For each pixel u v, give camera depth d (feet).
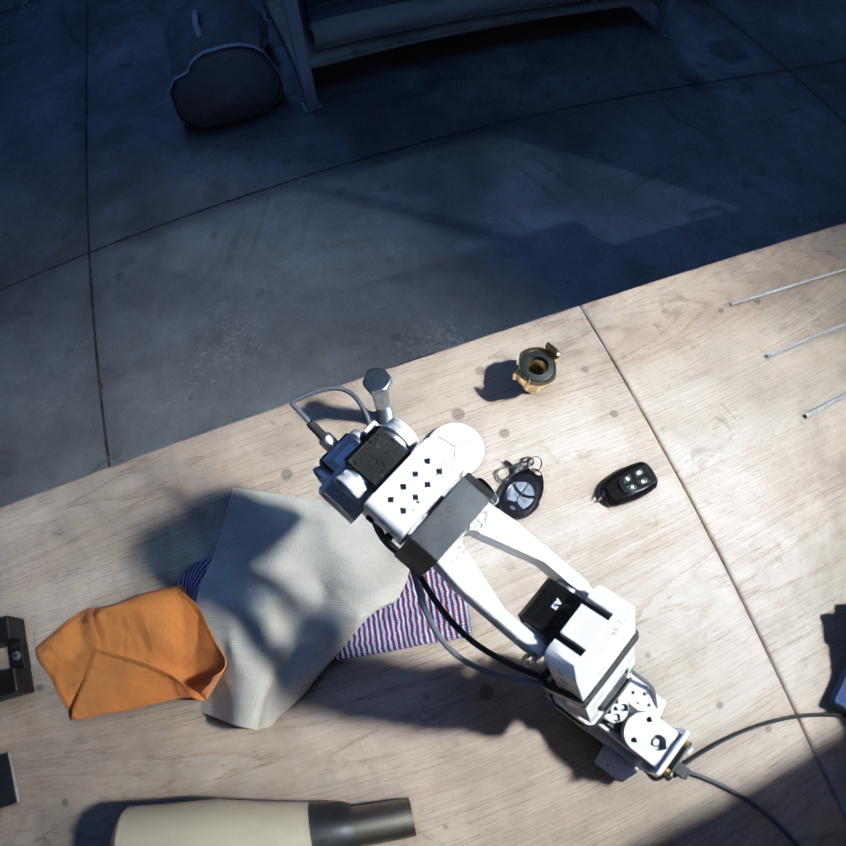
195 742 1.632
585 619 0.982
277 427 2.071
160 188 6.810
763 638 1.679
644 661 1.680
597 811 1.503
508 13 7.255
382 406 1.908
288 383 5.529
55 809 1.539
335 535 1.875
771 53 7.686
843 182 6.451
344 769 1.592
